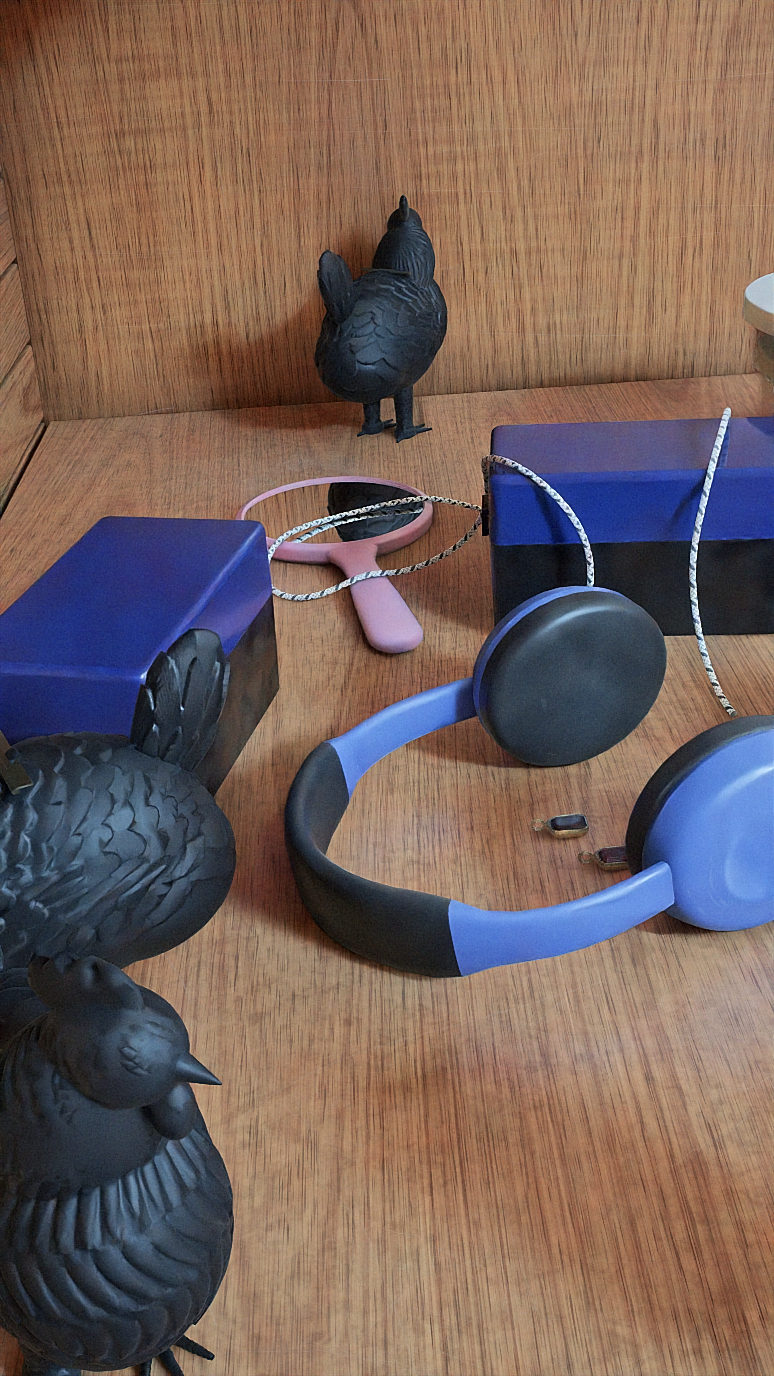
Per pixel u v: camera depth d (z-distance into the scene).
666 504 0.689
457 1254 0.404
